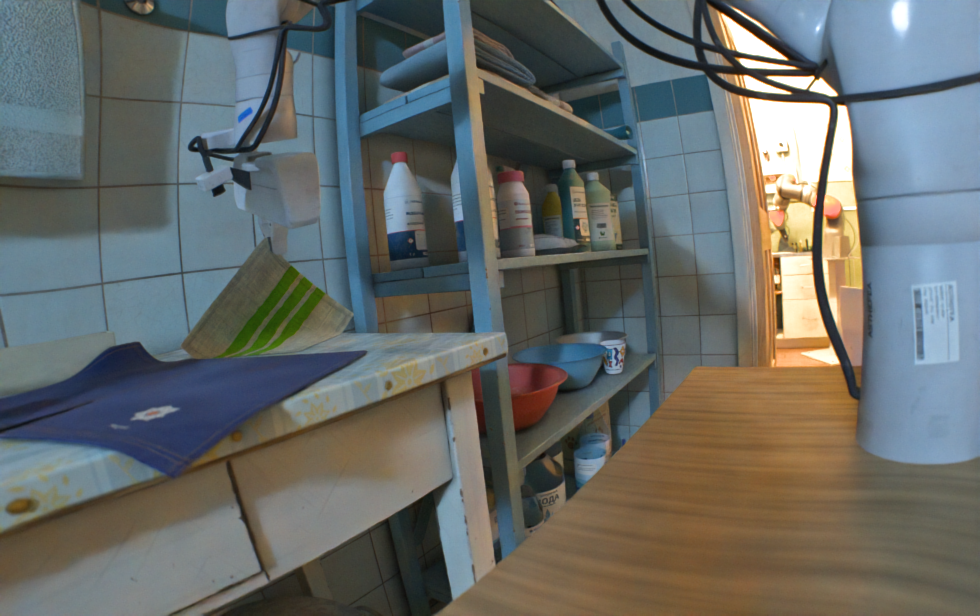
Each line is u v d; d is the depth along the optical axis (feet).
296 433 0.929
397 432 1.335
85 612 0.570
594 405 3.674
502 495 2.644
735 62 0.915
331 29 2.941
